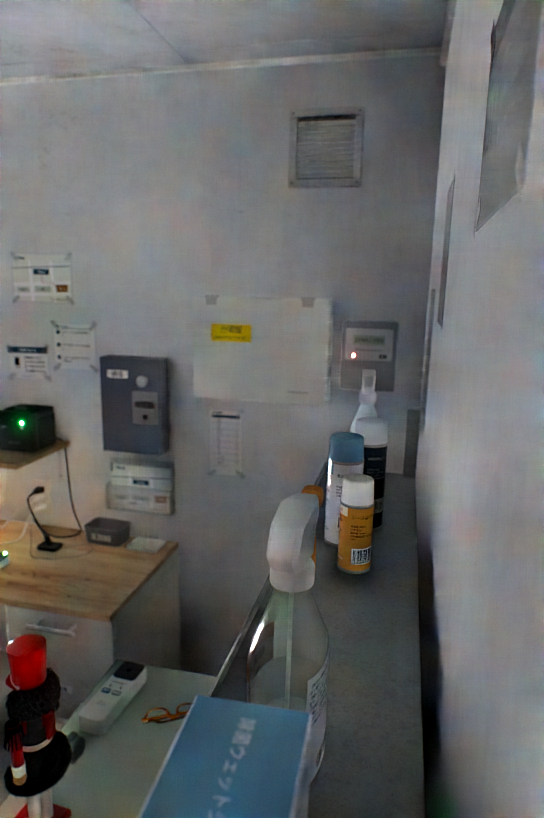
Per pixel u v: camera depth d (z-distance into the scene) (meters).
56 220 1.834
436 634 0.614
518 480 0.261
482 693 0.312
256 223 1.689
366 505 0.755
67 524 2.067
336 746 0.477
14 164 1.827
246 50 1.526
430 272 1.606
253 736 0.283
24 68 1.680
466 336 0.531
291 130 1.598
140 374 1.801
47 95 1.756
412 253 1.607
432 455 0.916
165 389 1.839
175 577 1.956
